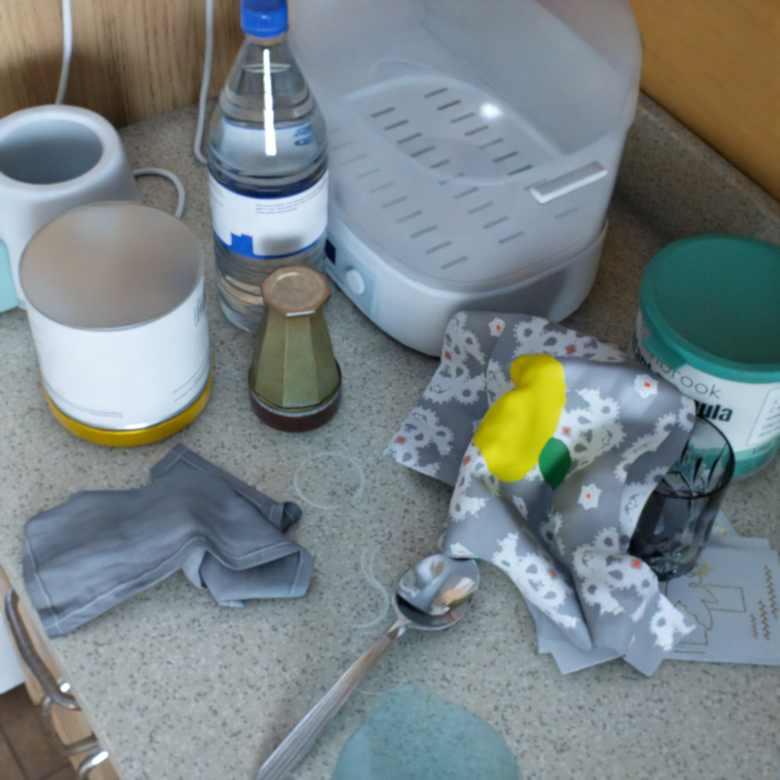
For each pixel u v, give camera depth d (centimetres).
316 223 95.2
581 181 89.1
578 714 82.3
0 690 174.3
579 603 80.3
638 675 84.3
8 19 103.8
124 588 84.0
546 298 99.0
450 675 83.6
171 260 89.1
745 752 81.1
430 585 87.5
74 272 87.8
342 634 85.1
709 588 88.2
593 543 81.5
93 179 94.7
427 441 91.9
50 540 86.9
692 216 108.0
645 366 85.8
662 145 107.6
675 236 111.0
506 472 84.7
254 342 101.7
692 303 88.8
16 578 86.6
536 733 81.3
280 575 86.3
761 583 88.8
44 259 88.5
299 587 85.7
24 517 89.8
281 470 93.7
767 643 85.3
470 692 82.9
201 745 79.5
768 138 99.6
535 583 80.1
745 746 81.4
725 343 86.4
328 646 84.5
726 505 93.8
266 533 87.3
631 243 111.7
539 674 84.0
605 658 84.3
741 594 88.0
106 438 93.4
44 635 85.4
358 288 99.5
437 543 90.3
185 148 116.8
